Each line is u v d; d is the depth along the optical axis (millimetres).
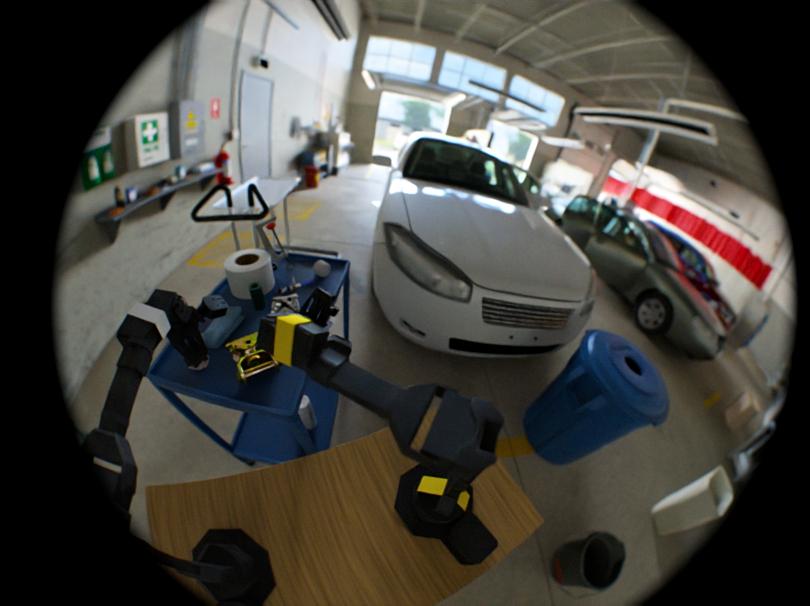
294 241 2567
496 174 3065
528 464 1151
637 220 3092
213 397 376
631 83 4279
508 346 1368
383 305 1495
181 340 333
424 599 297
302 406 764
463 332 1235
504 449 1211
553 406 1106
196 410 926
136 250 1157
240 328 555
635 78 3872
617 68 3942
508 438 1275
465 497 440
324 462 516
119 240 949
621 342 1023
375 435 610
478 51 6222
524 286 1171
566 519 891
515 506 506
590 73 5125
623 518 857
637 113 1713
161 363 388
